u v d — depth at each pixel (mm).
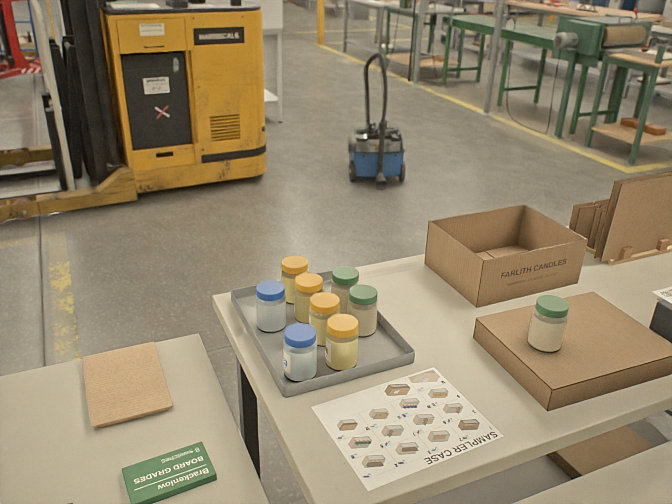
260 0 5511
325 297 1291
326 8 15787
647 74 5535
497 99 7251
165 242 3713
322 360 1265
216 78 4167
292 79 7968
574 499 1092
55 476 1110
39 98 6761
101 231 3826
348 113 6513
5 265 3413
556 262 1513
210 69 4124
